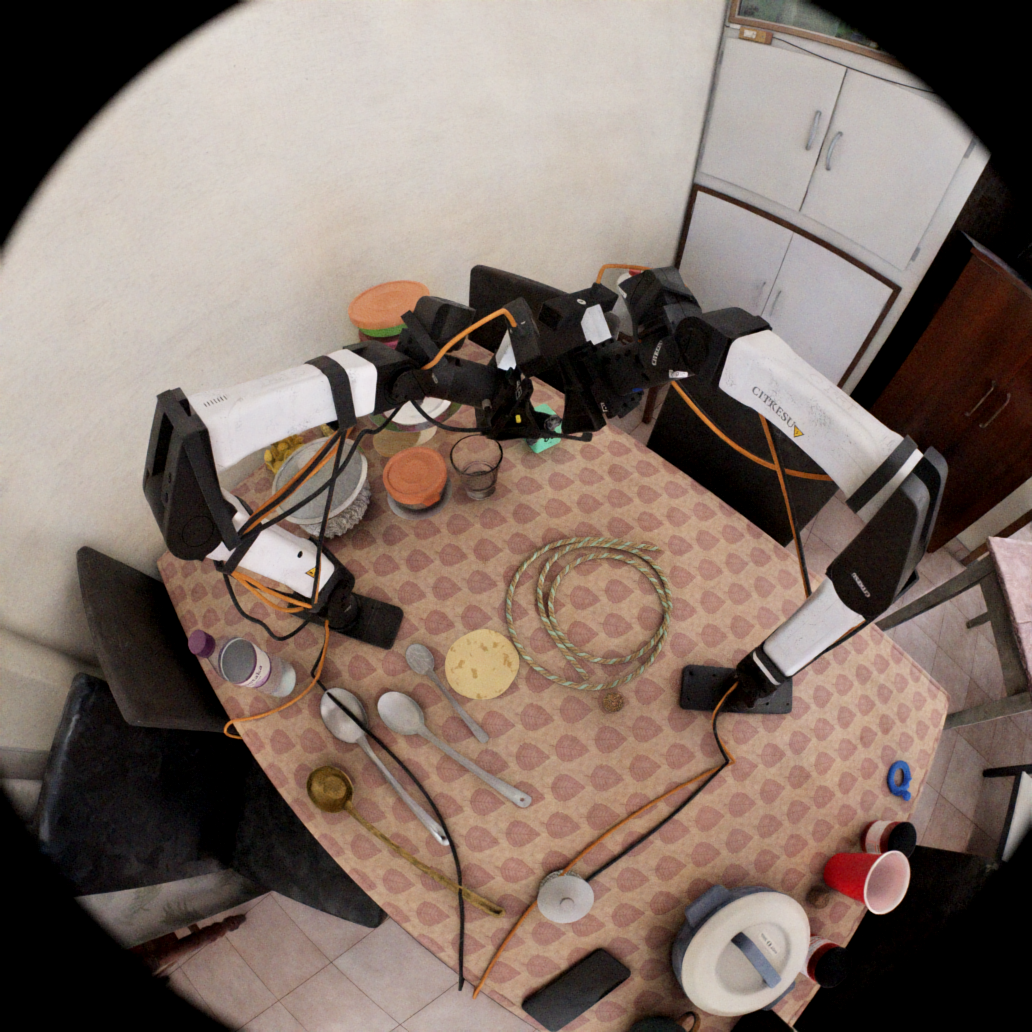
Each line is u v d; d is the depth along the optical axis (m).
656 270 0.367
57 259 0.279
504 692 0.584
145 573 0.705
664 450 0.906
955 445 1.147
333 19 0.316
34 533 0.429
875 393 1.436
